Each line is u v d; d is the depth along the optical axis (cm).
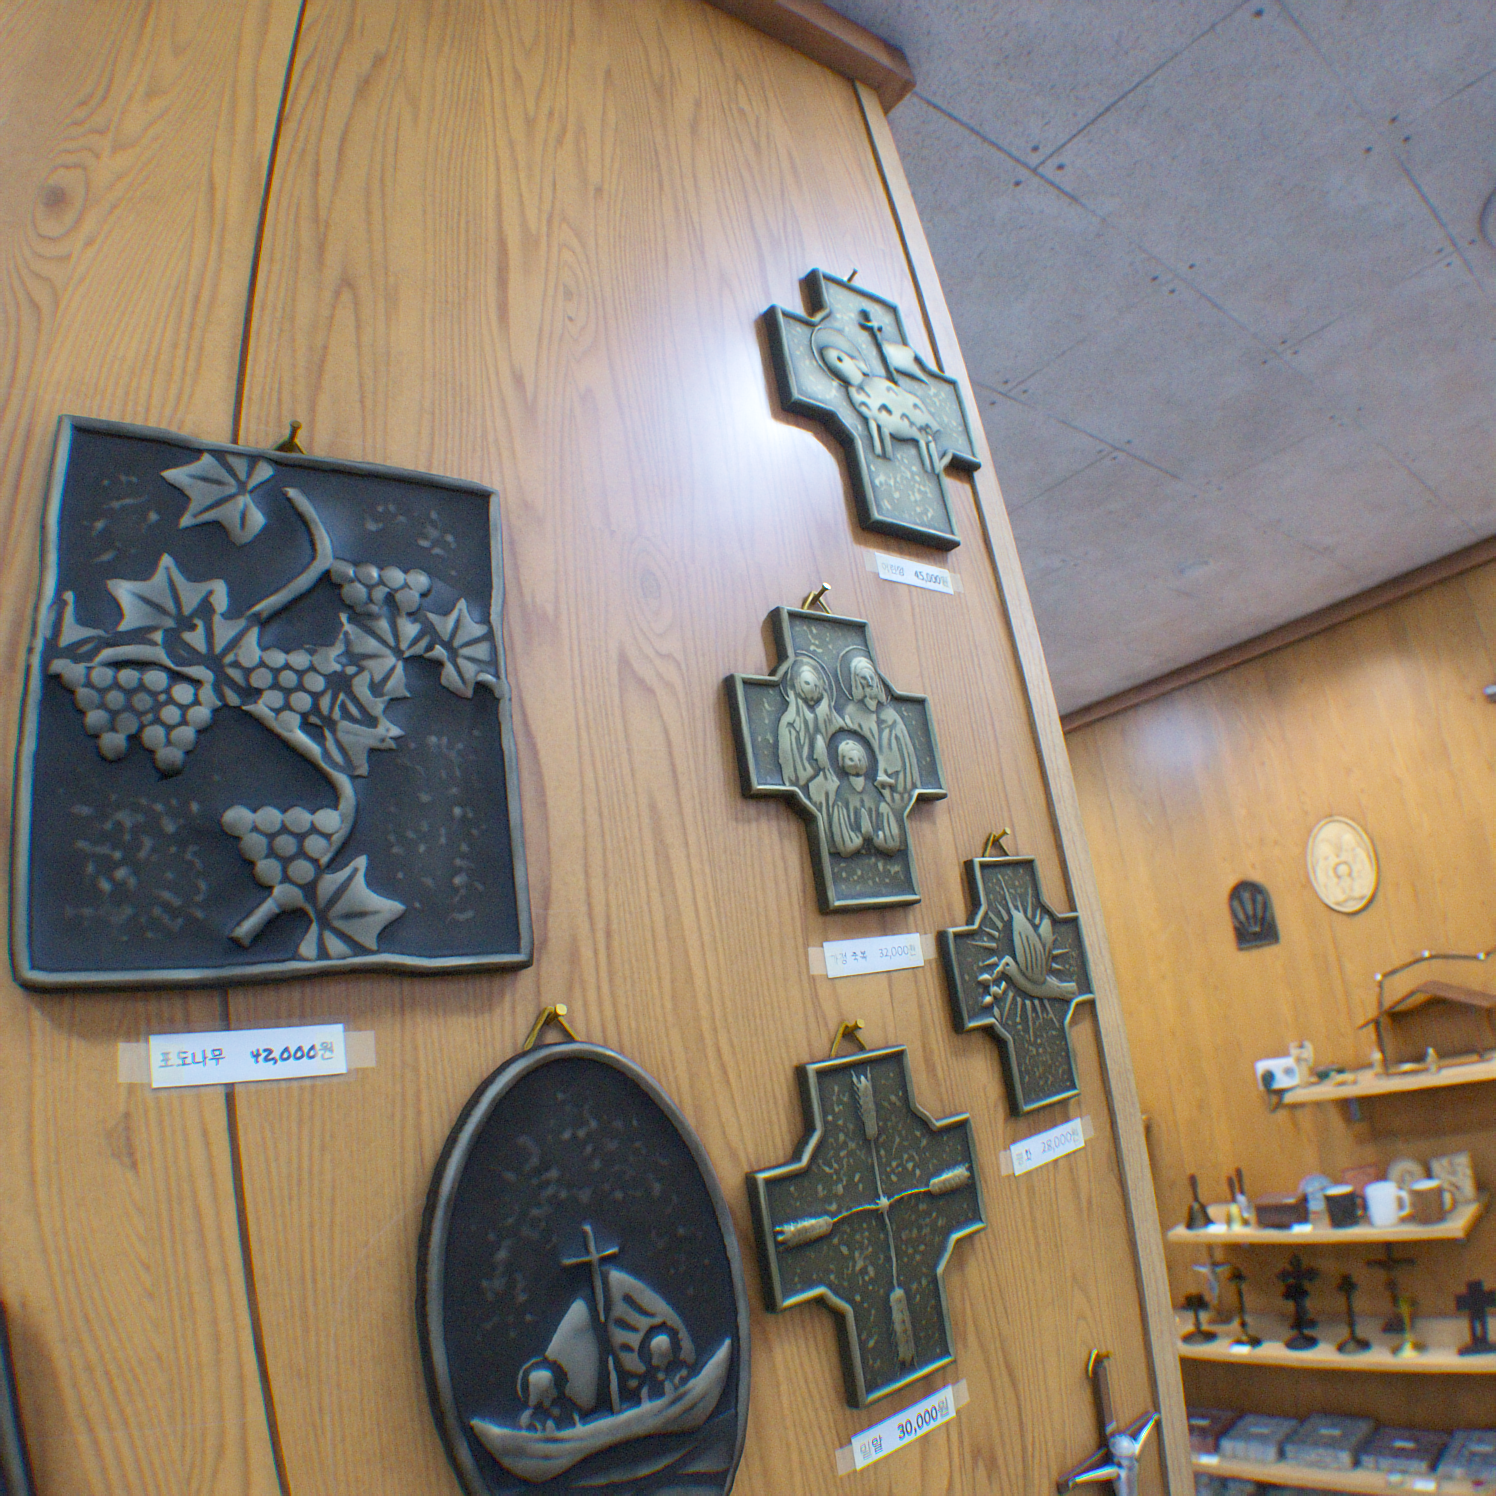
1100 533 181.0
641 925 37.9
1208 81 80.5
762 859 42.5
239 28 38.6
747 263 55.9
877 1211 39.3
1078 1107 50.2
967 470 62.3
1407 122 84.6
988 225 99.2
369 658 33.3
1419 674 223.4
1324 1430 209.5
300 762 30.9
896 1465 36.4
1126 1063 53.2
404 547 35.7
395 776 32.9
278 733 30.5
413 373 39.3
